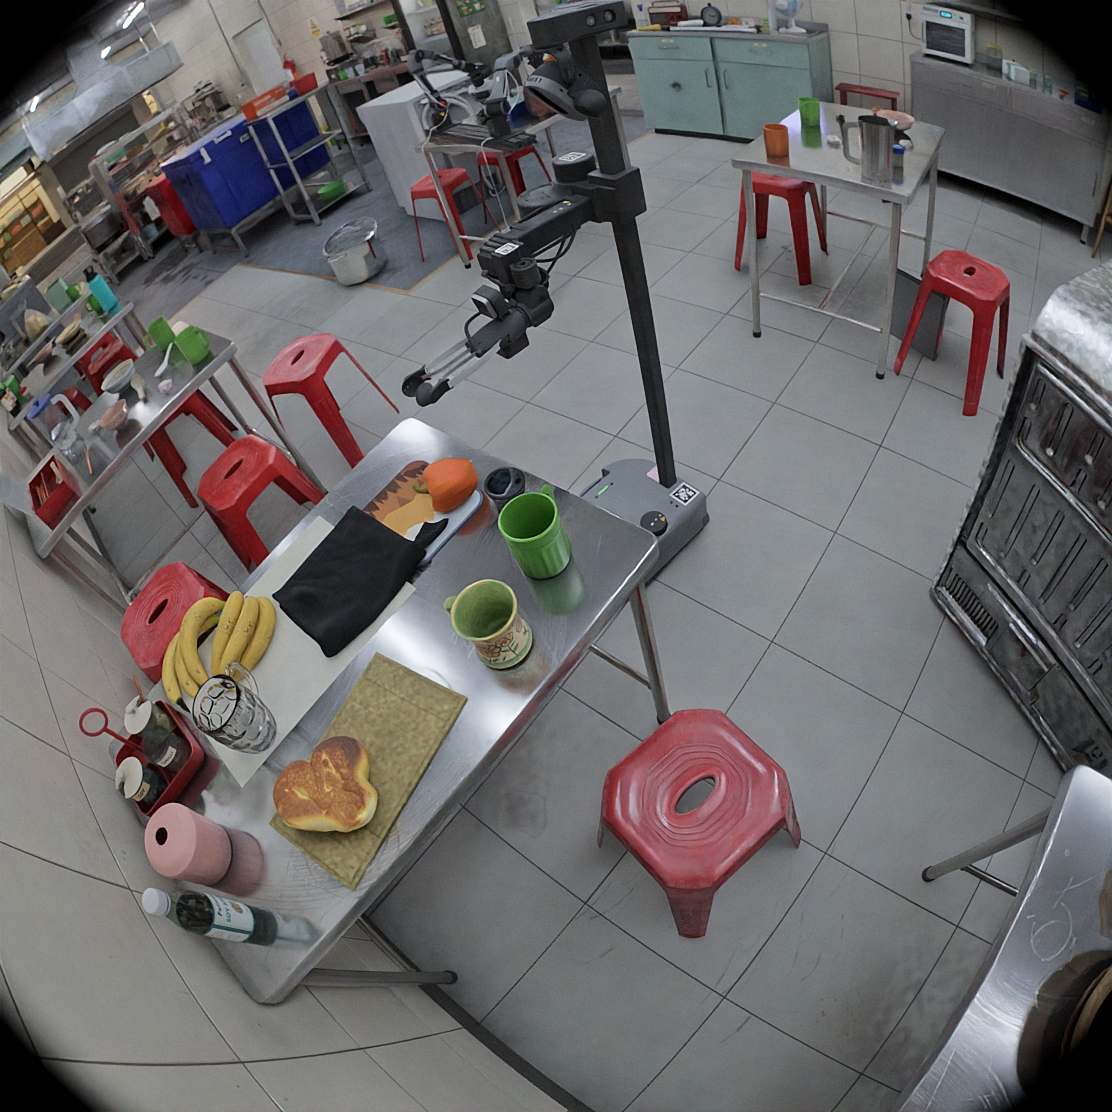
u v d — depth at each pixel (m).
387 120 3.094
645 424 2.114
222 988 0.624
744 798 0.961
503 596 0.837
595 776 1.490
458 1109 0.723
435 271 3.151
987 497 1.122
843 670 1.478
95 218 5.174
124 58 6.516
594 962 1.226
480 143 2.209
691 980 1.152
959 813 1.186
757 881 1.249
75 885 0.544
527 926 1.309
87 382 4.002
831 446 1.881
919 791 1.250
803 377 2.080
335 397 2.673
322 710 0.888
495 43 4.042
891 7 2.220
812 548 1.697
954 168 2.563
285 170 4.165
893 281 1.662
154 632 1.355
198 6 5.363
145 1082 0.344
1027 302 2.075
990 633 1.308
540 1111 0.876
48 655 1.041
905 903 1.112
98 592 1.650
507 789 1.521
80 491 1.495
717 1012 1.092
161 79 5.275
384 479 1.137
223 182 3.809
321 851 0.756
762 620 1.616
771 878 1.244
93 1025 0.359
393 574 0.984
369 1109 0.579
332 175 4.525
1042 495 0.951
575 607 0.890
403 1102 0.650
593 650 1.455
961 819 1.176
